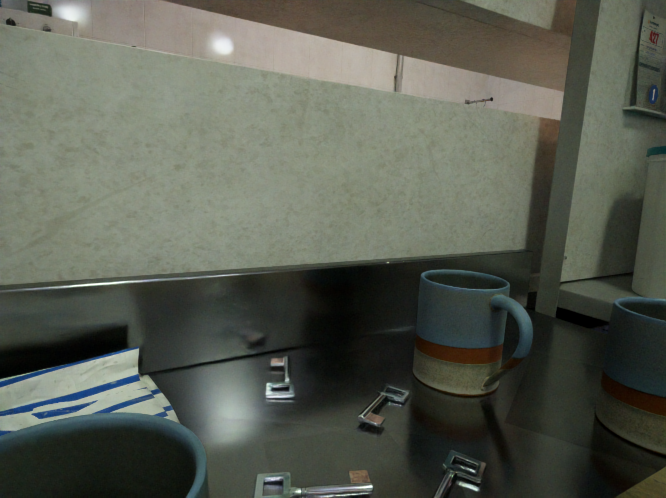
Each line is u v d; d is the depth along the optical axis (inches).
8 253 15.59
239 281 17.14
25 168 15.41
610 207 29.71
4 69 14.67
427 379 16.08
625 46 27.35
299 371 16.78
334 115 21.12
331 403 14.56
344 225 22.50
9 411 12.02
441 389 15.71
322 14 26.75
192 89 17.71
